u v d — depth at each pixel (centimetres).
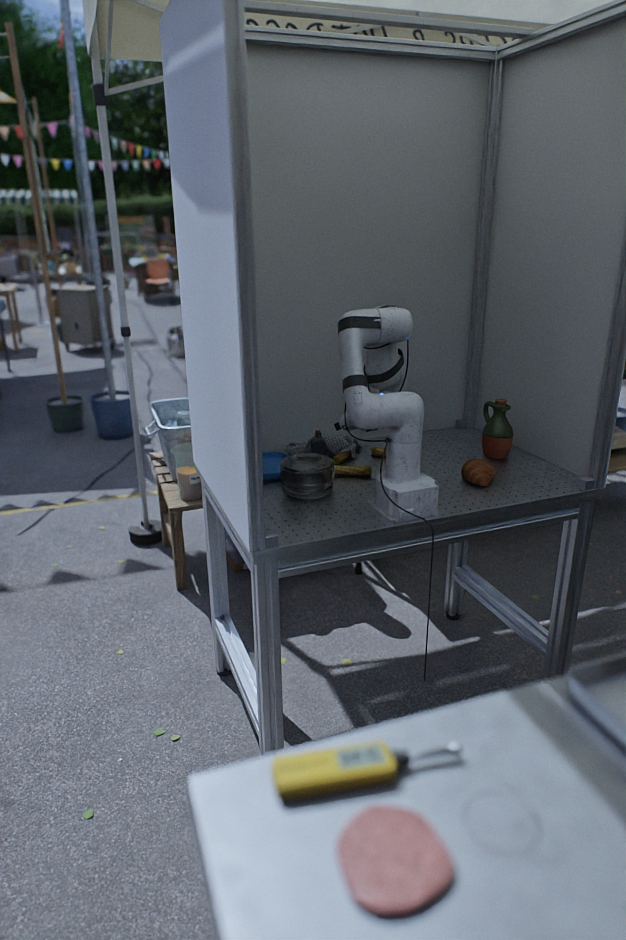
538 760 65.4
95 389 582.9
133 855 150.8
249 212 114.0
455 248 196.2
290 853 56.1
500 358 199.2
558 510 164.9
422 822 57.5
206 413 160.3
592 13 146.6
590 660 215.4
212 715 193.5
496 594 213.1
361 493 165.1
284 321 184.9
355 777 61.5
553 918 50.6
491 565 275.7
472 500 160.1
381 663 215.3
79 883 144.6
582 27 150.0
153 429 465.7
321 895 52.6
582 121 157.2
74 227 2091.6
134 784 170.0
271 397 191.0
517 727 69.7
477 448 196.6
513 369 194.1
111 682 208.1
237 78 107.1
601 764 64.9
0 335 882.7
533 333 183.7
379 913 50.5
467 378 212.0
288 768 62.1
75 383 606.3
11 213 1999.3
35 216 418.1
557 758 65.7
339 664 215.1
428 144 182.9
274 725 156.6
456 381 211.8
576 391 171.0
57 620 241.4
